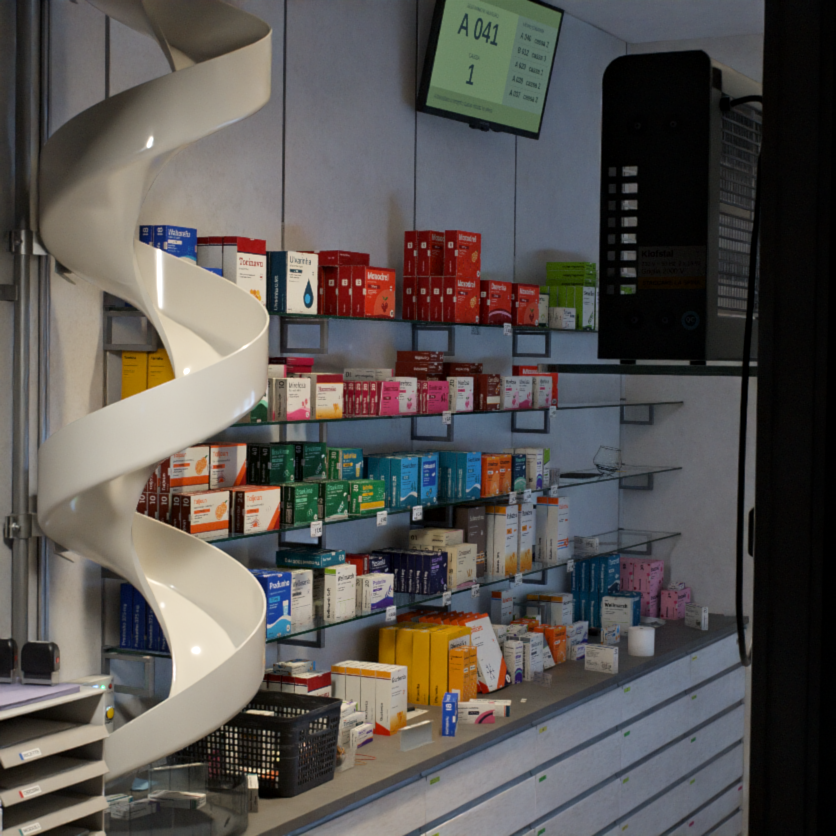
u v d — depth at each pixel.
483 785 4.199
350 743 4.003
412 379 4.408
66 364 3.484
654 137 1.382
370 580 4.210
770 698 1.297
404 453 4.607
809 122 1.270
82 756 3.028
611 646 5.022
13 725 2.976
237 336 3.415
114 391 3.628
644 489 6.284
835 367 1.244
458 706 4.279
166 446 3.058
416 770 3.853
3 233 3.304
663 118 1.378
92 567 3.577
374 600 4.226
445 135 4.984
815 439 1.277
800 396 1.278
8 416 3.332
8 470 3.336
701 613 5.837
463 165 5.096
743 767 6.197
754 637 1.299
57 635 3.482
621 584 6.072
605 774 4.947
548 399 5.168
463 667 4.468
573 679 4.902
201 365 3.330
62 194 3.092
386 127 4.665
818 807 1.258
